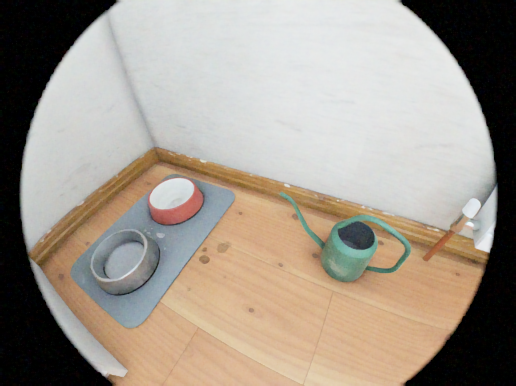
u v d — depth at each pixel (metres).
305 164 0.539
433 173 0.397
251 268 0.493
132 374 0.335
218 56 0.448
